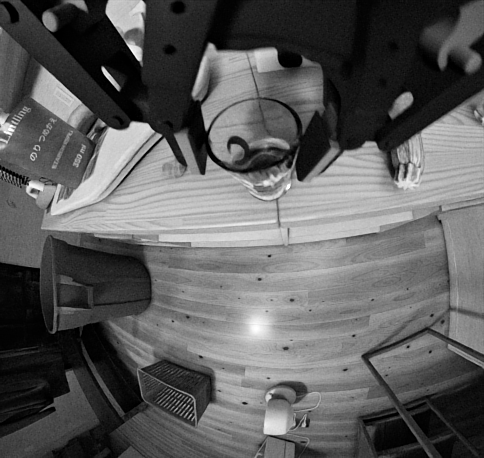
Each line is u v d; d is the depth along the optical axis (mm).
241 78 184
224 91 186
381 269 579
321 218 104
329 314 637
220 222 132
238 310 849
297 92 141
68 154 190
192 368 789
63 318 440
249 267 912
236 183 136
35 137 130
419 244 484
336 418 294
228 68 207
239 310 847
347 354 488
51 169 168
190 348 856
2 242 750
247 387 618
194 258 1065
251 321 797
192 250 1089
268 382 593
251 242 898
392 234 599
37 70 248
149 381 683
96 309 636
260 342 727
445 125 55
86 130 313
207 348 819
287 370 590
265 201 122
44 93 359
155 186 175
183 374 713
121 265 984
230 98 176
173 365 811
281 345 675
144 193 180
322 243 787
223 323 851
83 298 586
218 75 208
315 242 806
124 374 939
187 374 719
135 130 180
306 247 819
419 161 54
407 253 517
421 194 66
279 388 532
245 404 558
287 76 155
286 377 571
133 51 288
